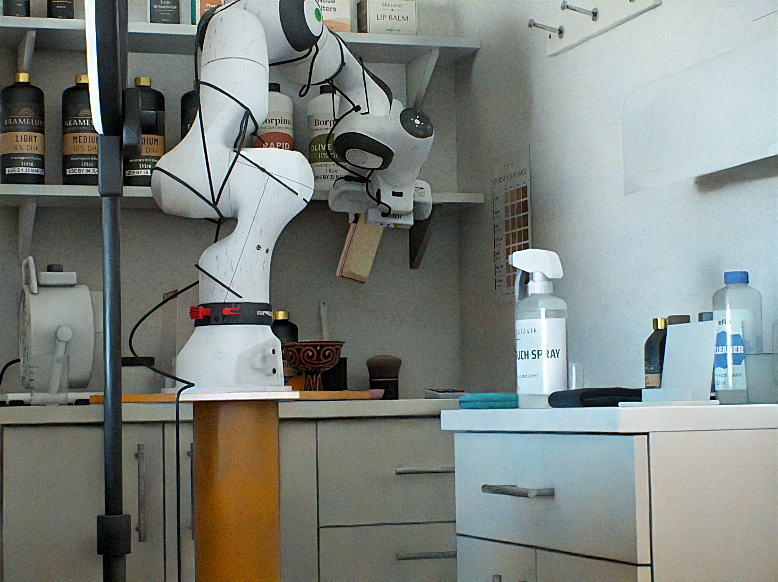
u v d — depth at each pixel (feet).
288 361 11.070
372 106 10.993
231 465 9.076
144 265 12.026
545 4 11.231
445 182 12.722
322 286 12.393
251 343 9.072
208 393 8.766
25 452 10.179
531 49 11.447
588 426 7.167
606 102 10.371
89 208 11.940
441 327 12.637
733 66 7.954
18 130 11.370
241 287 9.184
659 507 6.935
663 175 8.583
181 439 10.455
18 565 10.123
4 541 10.109
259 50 9.538
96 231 11.944
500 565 8.251
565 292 10.925
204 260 9.254
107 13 6.551
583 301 10.672
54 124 11.909
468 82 12.535
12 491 10.142
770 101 7.632
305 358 10.974
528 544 7.932
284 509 10.613
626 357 10.111
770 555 7.066
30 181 11.370
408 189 11.196
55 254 11.851
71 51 11.978
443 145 12.738
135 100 6.921
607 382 10.350
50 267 11.063
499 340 11.964
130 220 12.018
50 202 11.596
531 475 7.901
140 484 10.222
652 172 8.695
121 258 11.982
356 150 10.890
